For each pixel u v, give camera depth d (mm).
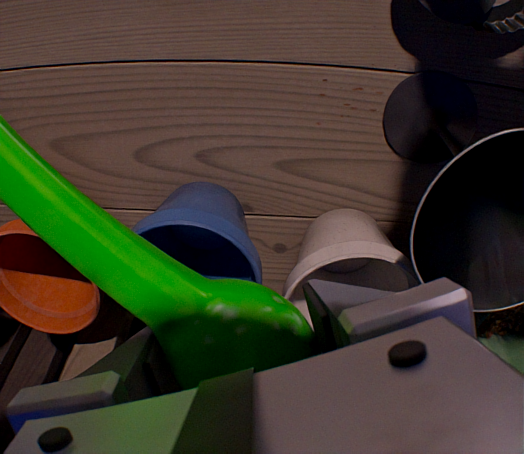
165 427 67
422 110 351
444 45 330
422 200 218
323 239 368
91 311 387
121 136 391
